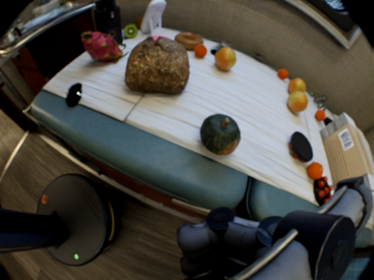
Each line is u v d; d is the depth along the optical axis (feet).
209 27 1.649
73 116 0.769
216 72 1.162
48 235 1.309
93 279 2.027
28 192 2.427
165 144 0.782
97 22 0.867
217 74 1.149
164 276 2.374
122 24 1.913
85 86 0.881
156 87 0.834
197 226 0.200
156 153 0.753
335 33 0.778
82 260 1.605
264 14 1.183
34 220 1.214
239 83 1.147
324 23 0.781
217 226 0.181
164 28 1.555
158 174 0.716
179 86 0.847
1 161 2.442
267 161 0.835
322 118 1.118
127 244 2.561
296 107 1.031
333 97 1.531
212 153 0.792
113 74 0.970
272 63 1.724
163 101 0.905
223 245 0.188
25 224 0.999
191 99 0.950
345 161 0.756
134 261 2.423
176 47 0.797
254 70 1.344
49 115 0.746
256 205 0.742
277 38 1.374
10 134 2.898
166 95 0.933
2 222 0.650
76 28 1.666
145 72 0.755
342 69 1.113
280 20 1.147
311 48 1.209
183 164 0.750
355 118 1.474
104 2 0.750
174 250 2.668
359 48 0.710
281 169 0.824
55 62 1.673
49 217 1.604
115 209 2.553
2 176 2.282
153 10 1.044
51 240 1.345
